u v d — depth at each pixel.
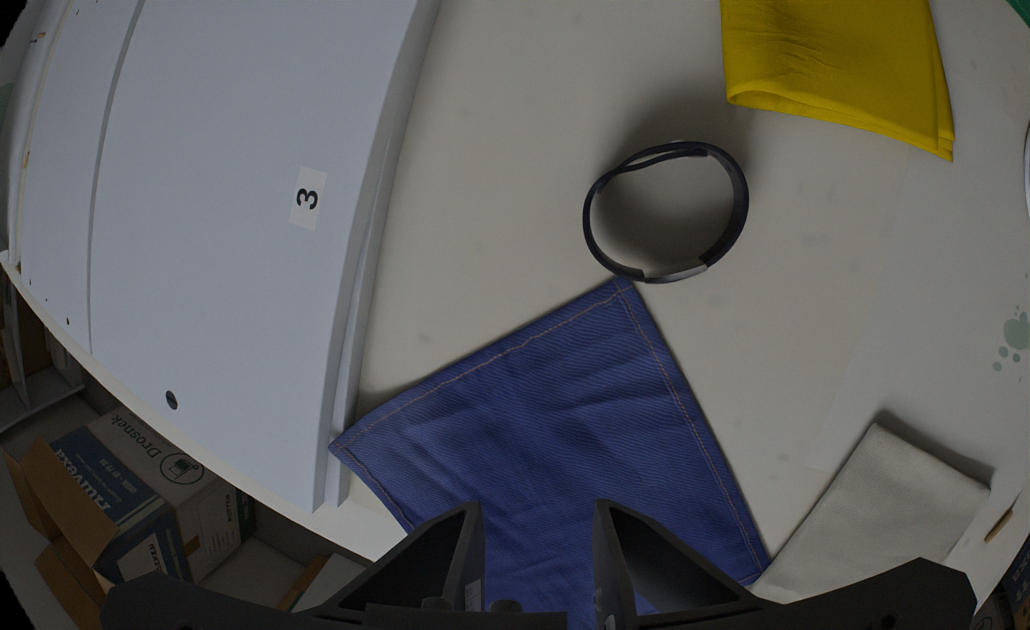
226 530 1.207
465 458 0.294
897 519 0.243
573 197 0.252
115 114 0.270
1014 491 0.219
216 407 0.293
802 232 0.231
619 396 0.267
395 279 0.280
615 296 0.256
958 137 0.195
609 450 0.274
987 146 0.189
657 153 0.239
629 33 0.228
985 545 0.232
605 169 0.246
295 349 0.267
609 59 0.233
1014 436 0.215
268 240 0.257
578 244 0.256
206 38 0.241
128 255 0.289
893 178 0.213
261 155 0.247
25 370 1.277
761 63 0.199
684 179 0.239
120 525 0.797
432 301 0.279
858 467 0.241
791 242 0.234
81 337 0.353
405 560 0.094
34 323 1.329
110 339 0.314
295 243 0.253
